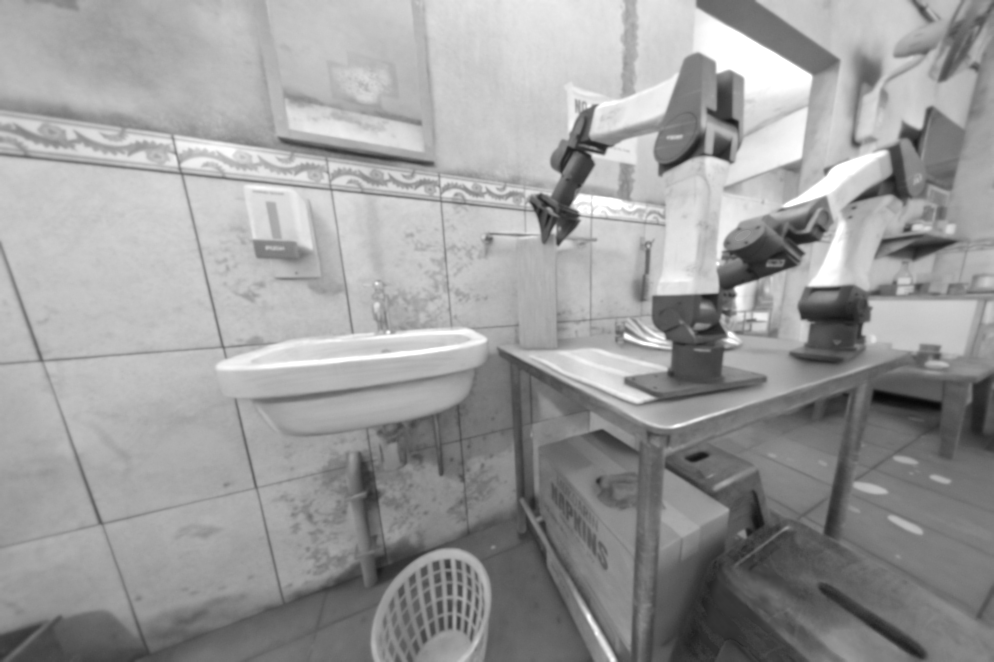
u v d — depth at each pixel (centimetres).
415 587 70.4
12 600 49.4
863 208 48.3
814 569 36.4
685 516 46.7
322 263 60.3
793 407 43.6
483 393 80.3
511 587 69.6
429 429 75.4
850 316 47.7
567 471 59.9
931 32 118.8
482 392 80.2
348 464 66.0
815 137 138.0
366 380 36.5
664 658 52.4
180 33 47.4
